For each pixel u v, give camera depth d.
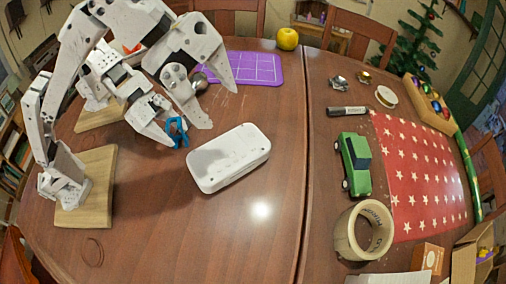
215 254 0.236
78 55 0.087
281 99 0.410
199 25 0.134
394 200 0.270
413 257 0.195
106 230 0.240
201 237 0.250
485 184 0.230
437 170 0.299
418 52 0.960
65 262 0.185
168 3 1.180
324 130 0.362
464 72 0.625
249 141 0.296
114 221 0.252
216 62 0.159
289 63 0.500
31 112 0.092
